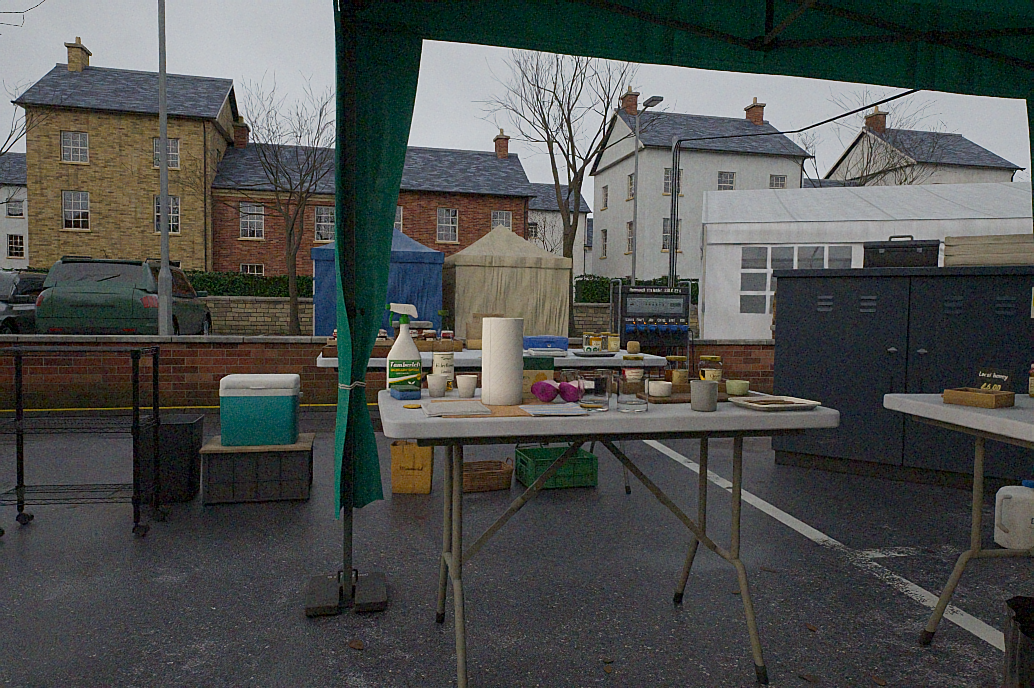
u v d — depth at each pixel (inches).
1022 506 114.49
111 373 242.06
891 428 163.00
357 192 91.66
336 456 88.61
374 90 91.66
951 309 155.83
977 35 109.81
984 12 112.04
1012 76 114.06
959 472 156.00
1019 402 83.25
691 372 292.04
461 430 63.78
